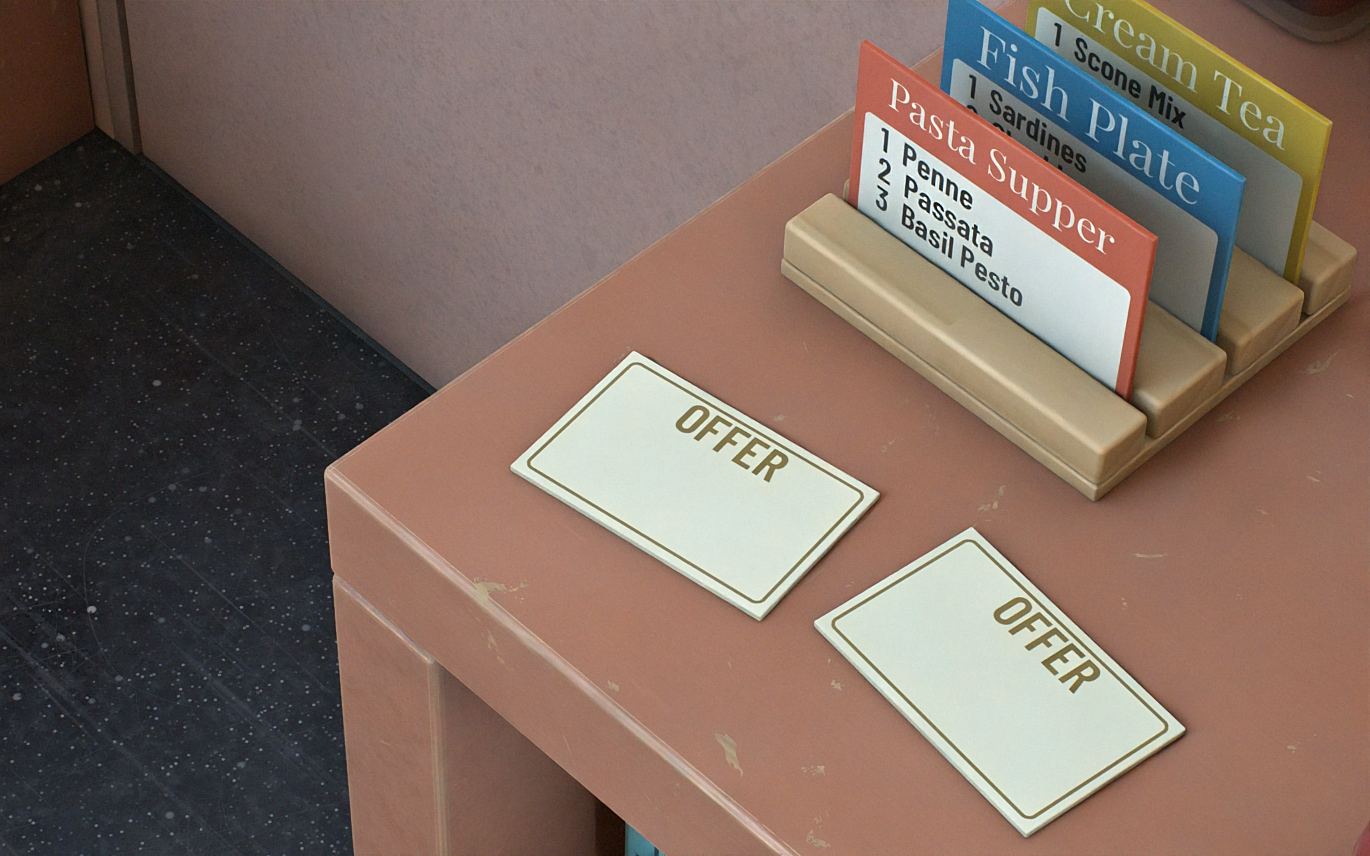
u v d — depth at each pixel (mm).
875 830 901
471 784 1046
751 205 1048
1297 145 974
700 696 928
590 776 954
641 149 1942
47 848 2043
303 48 2163
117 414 2264
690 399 993
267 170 2286
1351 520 973
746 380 1002
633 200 1976
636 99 1918
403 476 975
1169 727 922
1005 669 933
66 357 2296
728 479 974
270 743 2096
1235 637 945
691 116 1888
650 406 991
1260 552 965
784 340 1012
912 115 978
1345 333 1020
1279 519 973
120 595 2167
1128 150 973
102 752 2089
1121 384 973
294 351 2304
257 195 2316
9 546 2190
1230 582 958
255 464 2240
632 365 1001
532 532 963
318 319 2323
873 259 1005
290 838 2052
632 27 1884
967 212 983
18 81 2349
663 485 972
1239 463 986
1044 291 976
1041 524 969
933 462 983
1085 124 980
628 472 975
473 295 2172
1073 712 925
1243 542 967
